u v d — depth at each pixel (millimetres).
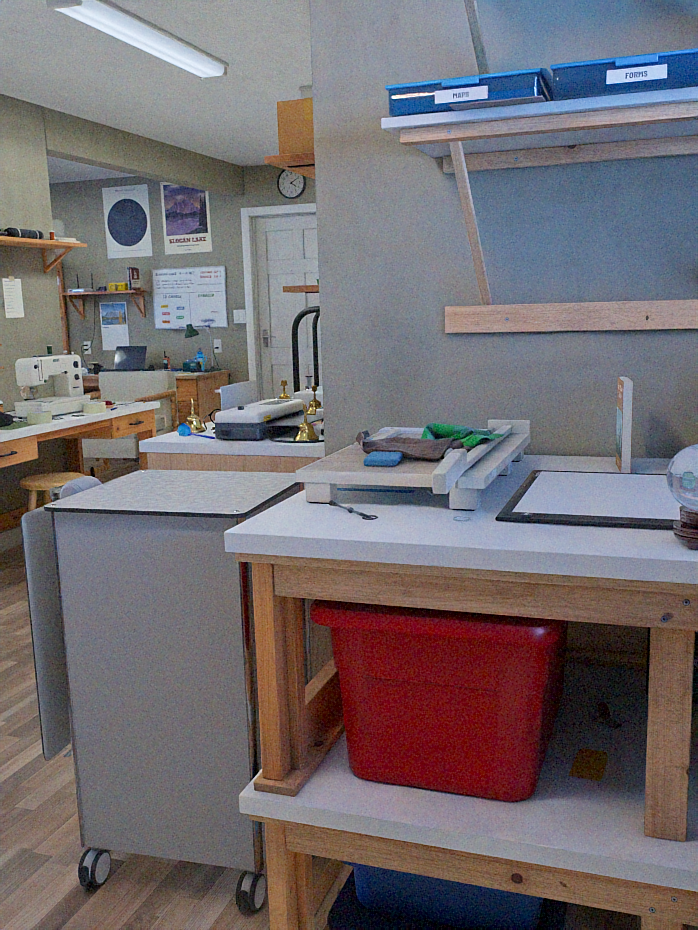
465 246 2160
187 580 1843
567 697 1966
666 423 2082
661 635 1384
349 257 2259
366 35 2148
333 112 2207
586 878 1434
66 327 8398
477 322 2163
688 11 1918
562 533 1449
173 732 1919
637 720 1850
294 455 2461
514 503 1632
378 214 2215
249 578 1846
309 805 1571
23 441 4164
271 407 2641
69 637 1945
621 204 2030
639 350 2073
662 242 2016
